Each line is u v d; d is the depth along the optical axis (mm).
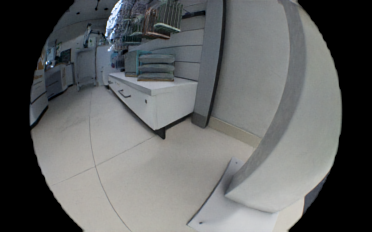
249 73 384
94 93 1036
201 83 513
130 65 547
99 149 324
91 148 307
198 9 365
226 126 548
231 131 535
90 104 713
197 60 515
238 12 268
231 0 240
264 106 379
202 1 319
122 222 97
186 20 446
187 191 254
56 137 200
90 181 170
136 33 414
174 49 590
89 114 555
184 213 179
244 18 269
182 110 516
